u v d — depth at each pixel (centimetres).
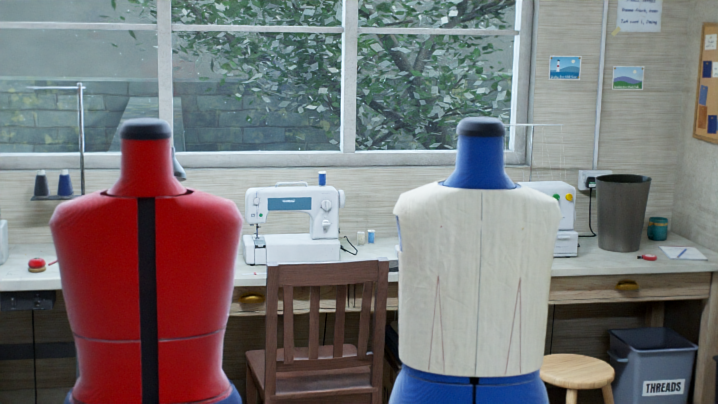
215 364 192.7
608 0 426.3
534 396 203.3
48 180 398.8
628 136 440.6
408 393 204.3
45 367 413.8
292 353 324.6
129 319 183.3
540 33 423.7
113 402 186.4
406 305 203.1
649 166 445.3
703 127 420.9
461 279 195.8
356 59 418.3
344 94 420.3
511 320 197.8
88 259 180.6
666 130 443.3
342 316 324.8
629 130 440.1
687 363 410.1
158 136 182.0
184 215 183.0
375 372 334.3
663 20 432.7
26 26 393.1
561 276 381.9
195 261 183.7
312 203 376.0
